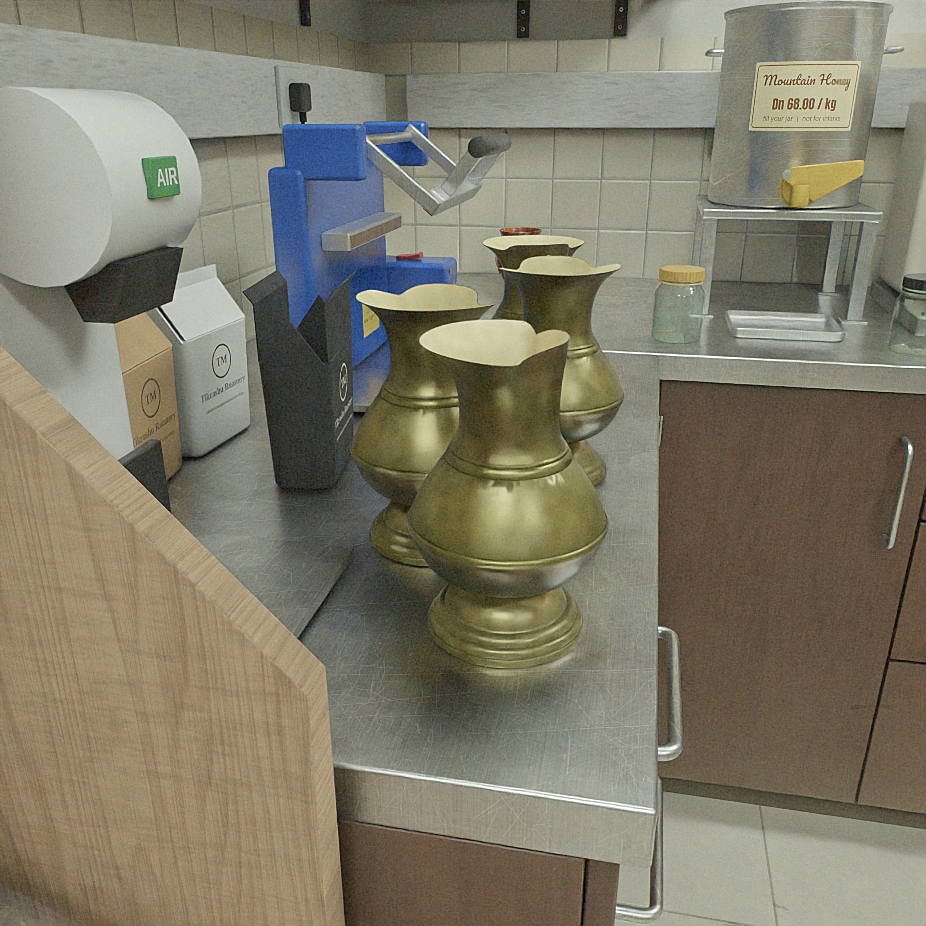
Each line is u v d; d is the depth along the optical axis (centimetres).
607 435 95.1
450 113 175.0
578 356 77.2
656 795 45.2
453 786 46.1
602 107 168.8
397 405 64.8
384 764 47.2
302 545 67.7
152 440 65.5
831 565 135.9
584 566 54.4
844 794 151.5
